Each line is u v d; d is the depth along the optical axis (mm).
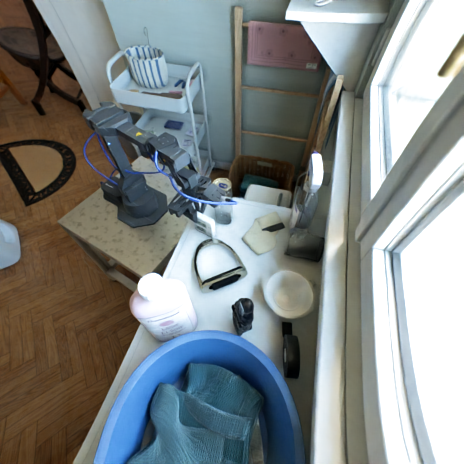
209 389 590
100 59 1890
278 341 674
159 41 1510
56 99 2655
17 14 3530
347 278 561
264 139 1817
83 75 2022
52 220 1842
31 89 2733
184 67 1551
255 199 1281
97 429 592
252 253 815
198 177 700
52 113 2529
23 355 1381
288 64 1374
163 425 524
